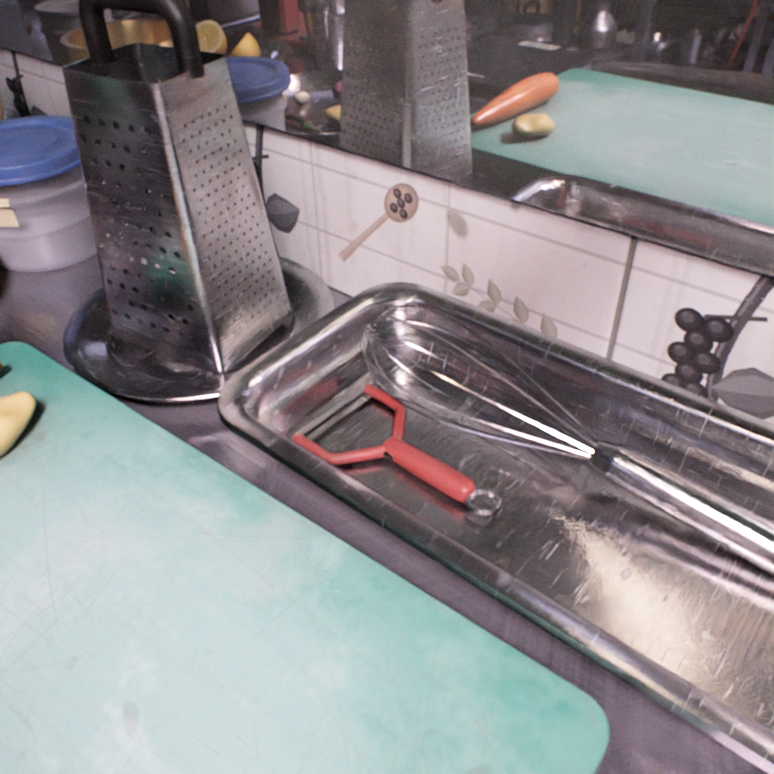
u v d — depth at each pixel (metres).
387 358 0.494
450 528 0.381
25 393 0.399
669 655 0.321
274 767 0.257
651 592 0.347
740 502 0.384
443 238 0.503
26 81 0.779
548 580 0.354
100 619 0.306
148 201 0.426
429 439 0.434
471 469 0.414
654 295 0.419
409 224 0.517
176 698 0.278
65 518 0.351
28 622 0.306
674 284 0.407
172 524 0.346
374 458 0.418
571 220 0.430
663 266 0.406
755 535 0.344
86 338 0.506
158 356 0.507
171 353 0.492
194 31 0.385
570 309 0.462
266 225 0.482
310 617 0.304
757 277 0.375
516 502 0.393
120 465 0.378
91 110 0.412
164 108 0.387
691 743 0.294
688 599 0.343
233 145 0.438
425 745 0.262
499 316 0.460
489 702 0.274
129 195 0.432
